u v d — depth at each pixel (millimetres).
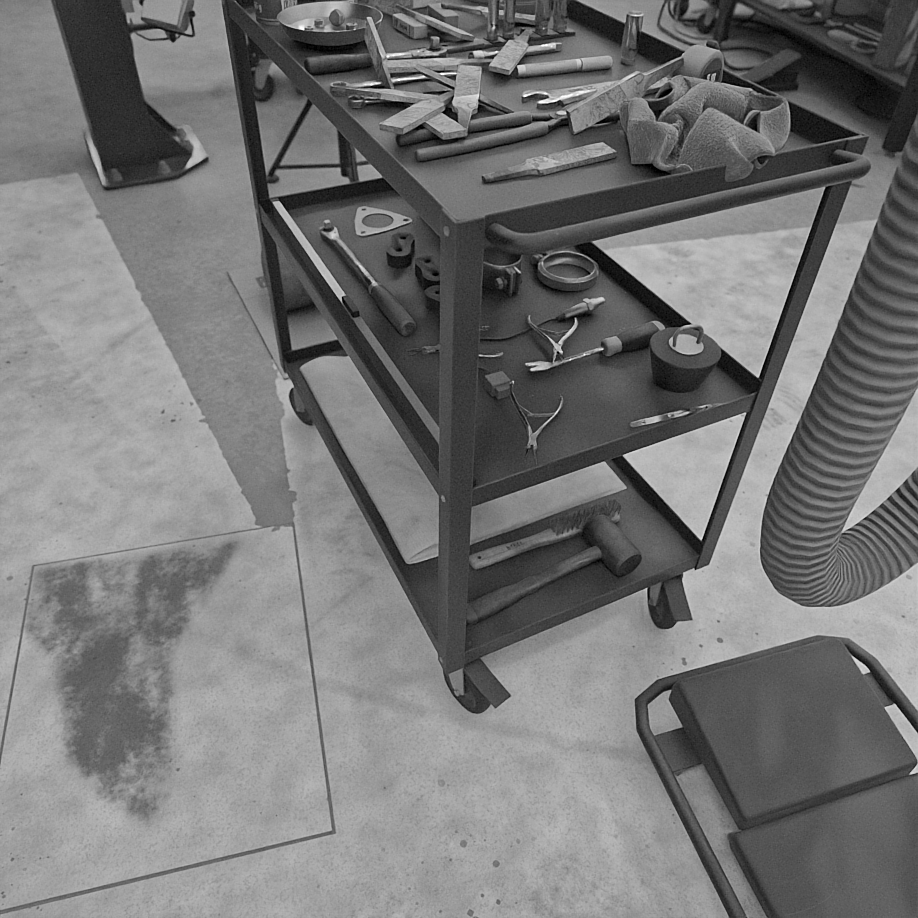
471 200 800
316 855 1159
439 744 1286
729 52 3940
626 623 1464
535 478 995
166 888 1122
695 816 1117
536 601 1300
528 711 1332
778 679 1225
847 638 1334
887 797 1123
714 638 1444
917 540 1076
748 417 1128
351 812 1205
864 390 768
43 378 1953
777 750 1155
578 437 1069
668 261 2431
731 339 2135
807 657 1252
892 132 2983
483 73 1077
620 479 1510
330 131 3113
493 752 1278
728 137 803
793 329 1035
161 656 1390
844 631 1461
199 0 4423
